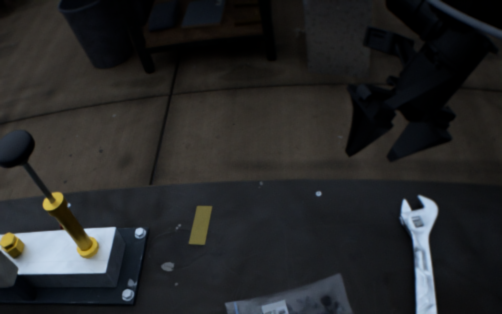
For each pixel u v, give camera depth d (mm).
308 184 642
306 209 625
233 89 2103
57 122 2365
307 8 1689
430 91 373
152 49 2187
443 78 353
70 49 2722
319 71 1997
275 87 2037
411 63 380
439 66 356
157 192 711
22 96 2610
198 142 1999
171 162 1987
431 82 360
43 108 2472
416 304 516
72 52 2694
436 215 550
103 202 734
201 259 636
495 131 1607
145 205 706
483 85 1728
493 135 1602
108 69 2472
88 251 618
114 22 2215
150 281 644
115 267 639
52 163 2215
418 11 339
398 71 1893
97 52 2360
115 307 641
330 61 1916
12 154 433
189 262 640
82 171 2122
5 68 2873
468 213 551
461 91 1746
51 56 2751
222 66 2209
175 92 2205
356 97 393
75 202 752
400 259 554
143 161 2037
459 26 295
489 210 543
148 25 2267
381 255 564
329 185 632
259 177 1821
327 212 614
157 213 693
